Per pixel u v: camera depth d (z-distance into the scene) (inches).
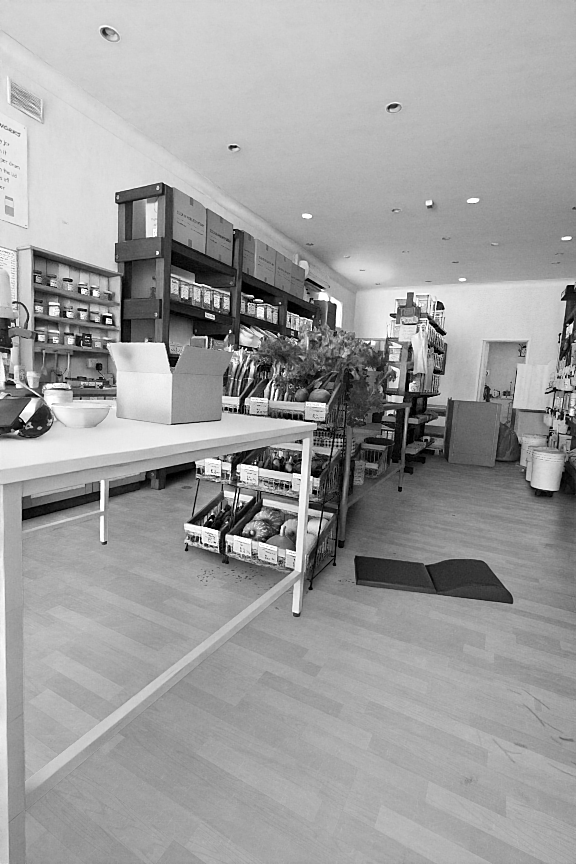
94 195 138.27
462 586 83.16
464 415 229.68
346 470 102.47
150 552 95.90
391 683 58.19
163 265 138.01
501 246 241.23
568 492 177.55
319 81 117.52
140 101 130.79
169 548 98.69
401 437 208.34
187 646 63.54
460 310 336.79
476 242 237.06
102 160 139.54
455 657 64.67
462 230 220.50
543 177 162.30
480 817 40.68
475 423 228.62
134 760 44.48
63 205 129.36
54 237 127.90
